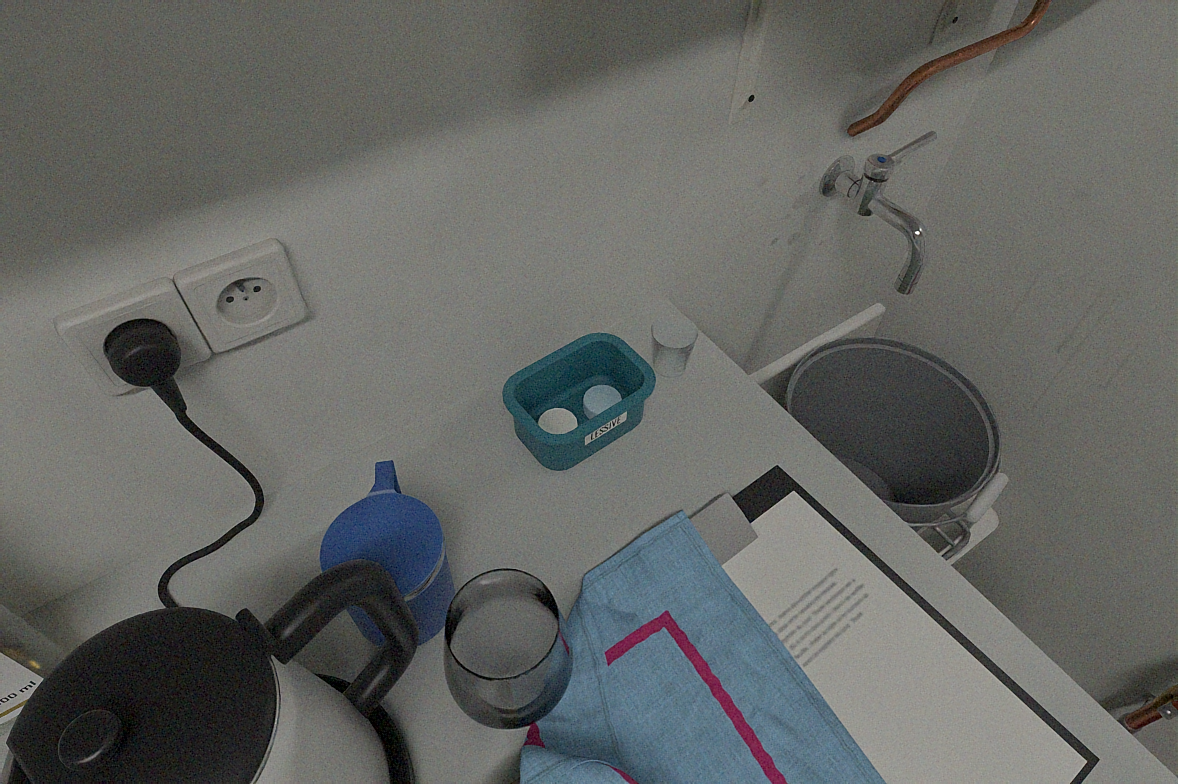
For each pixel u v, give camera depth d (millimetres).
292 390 606
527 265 671
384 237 560
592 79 576
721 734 545
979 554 1301
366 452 702
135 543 617
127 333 467
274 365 579
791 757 536
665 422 731
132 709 342
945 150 1000
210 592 612
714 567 625
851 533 654
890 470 1185
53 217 419
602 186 660
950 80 888
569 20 529
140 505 593
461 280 636
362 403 665
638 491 681
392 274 587
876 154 823
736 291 923
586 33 545
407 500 554
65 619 596
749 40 642
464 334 683
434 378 699
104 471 552
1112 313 926
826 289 1070
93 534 585
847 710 559
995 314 1065
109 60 385
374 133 499
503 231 627
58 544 571
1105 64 814
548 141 591
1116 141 838
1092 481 1052
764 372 1106
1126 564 1065
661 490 682
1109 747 550
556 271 700
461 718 554
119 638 365
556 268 697
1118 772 539
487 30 497
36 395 482
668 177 705
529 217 633
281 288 523
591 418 659
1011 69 899
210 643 364
